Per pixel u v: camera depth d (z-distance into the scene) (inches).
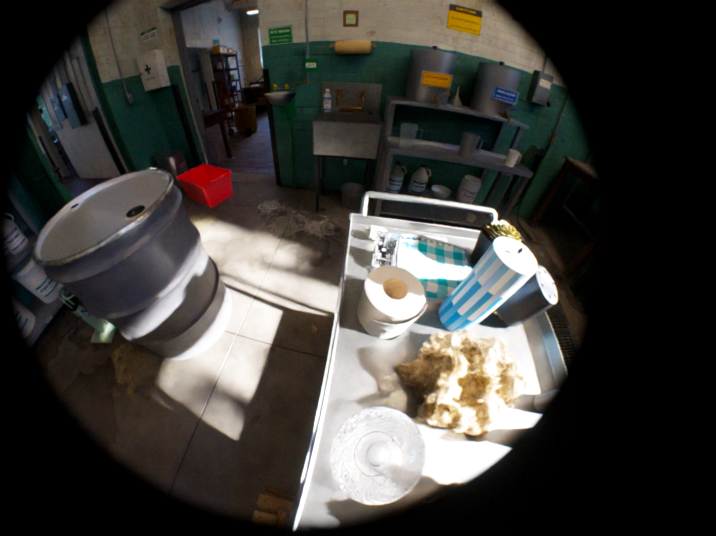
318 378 36.49
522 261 8.82
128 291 23.41
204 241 68.11
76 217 24.86
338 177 86.36
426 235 22.26
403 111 62.99
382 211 65.90
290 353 40.50
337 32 51.65
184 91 78.95
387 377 11.93
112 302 22.83
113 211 25.21
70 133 103.17
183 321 32.95
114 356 37.43
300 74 62.93
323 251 62.83
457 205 21.48
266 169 111.52
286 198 87.10
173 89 74.01
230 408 32.13
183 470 22.56
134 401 30.73
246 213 79.77
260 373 37.41
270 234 69.72
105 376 33.44
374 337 14.14
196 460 24.35
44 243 20.25
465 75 49.38
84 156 115.60
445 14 39.56
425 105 48.64
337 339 14.22
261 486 22.01
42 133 116.32
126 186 31.44
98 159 114.08
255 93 271.31
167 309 29.36
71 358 34.65
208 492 20.24
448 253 19.22
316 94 66.41
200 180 93.98
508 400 8.24
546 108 44.26
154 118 81.88
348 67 58.21
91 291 20.50
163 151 91.57
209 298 38.13
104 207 26.37
